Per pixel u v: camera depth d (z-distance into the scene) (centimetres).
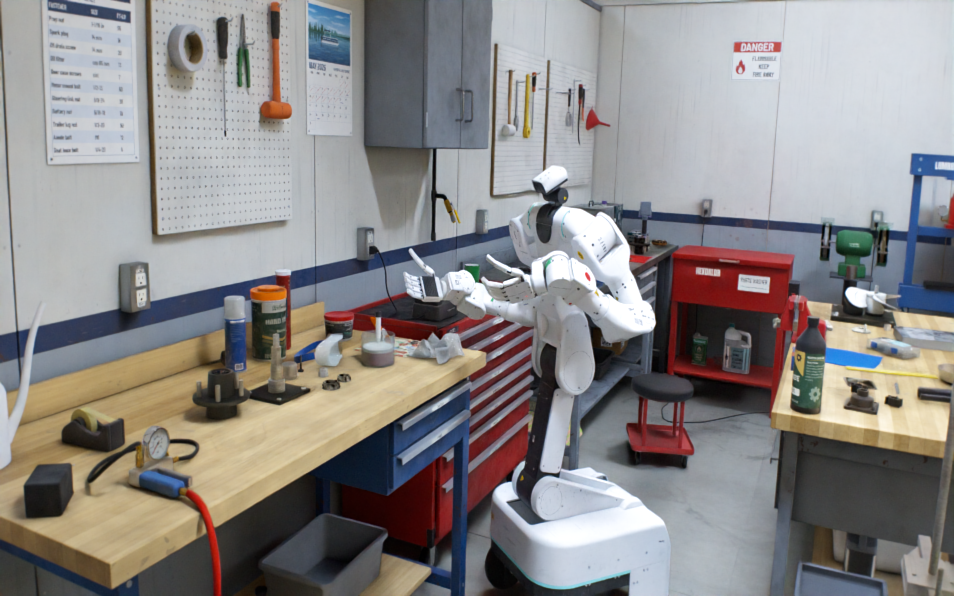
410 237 368.7
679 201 603.8
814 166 559.2
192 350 244.5
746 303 526.3
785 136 565.1
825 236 529.6
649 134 607.4
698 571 336.3
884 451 219.7
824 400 238.9
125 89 215.7
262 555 289.3
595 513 290.1
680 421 440.0
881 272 548.6
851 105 543.6
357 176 323.9
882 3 526.7
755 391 588.7
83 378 208.7
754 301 523.9
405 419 229.9
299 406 215.1
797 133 561.3
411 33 309.9
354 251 326.6
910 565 152.8
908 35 522.2
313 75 291.3
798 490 236.3
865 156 543.8
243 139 257.3
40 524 145.7
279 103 265.6
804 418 223.4
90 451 179.9
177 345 238.6
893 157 536.1
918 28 519.0
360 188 326.7
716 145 586.7
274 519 293.9
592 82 600.9
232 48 249.1
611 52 612.3
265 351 254.2
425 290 281.3
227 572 272.4
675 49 590.9
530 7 479.9
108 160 212.7
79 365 210.3
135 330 226.9
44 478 149.3
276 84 264.5
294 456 182.1
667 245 594.0
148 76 222.3
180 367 240.5
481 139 360.5
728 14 571.4
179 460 174.4
